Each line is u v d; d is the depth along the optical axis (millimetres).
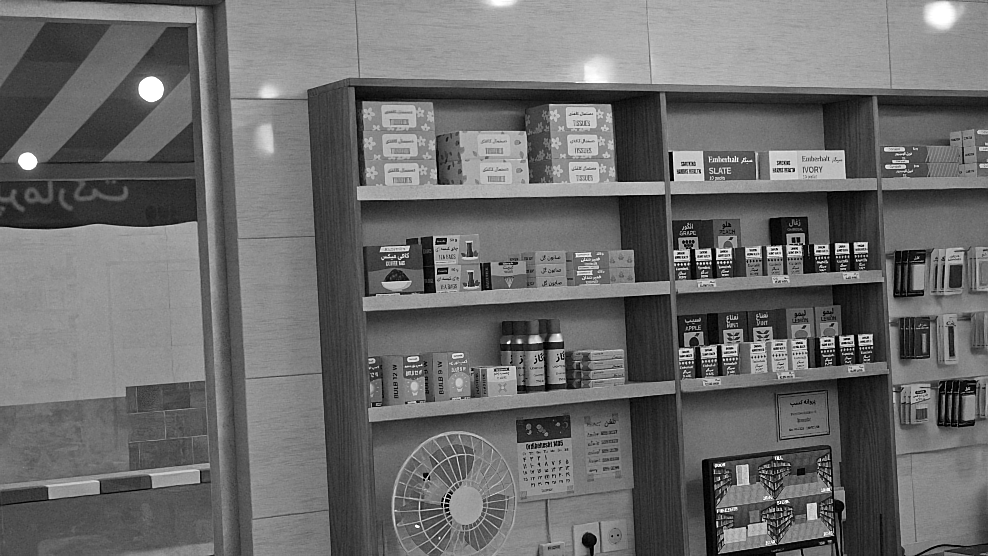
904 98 5129
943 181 5130
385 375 4254
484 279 4353
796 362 4840
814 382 5121
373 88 4191
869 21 5298
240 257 4205
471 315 4522
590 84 4474
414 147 4248
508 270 4355
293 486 4258
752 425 4994
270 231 4248
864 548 5098
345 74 4368
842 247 4942
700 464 4893
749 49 5050
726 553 4629
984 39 5551
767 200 5050
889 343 4998
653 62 4868
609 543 4724
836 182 4913
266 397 4229
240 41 4224
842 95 4945
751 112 5030
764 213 5043
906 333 5262
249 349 4210
